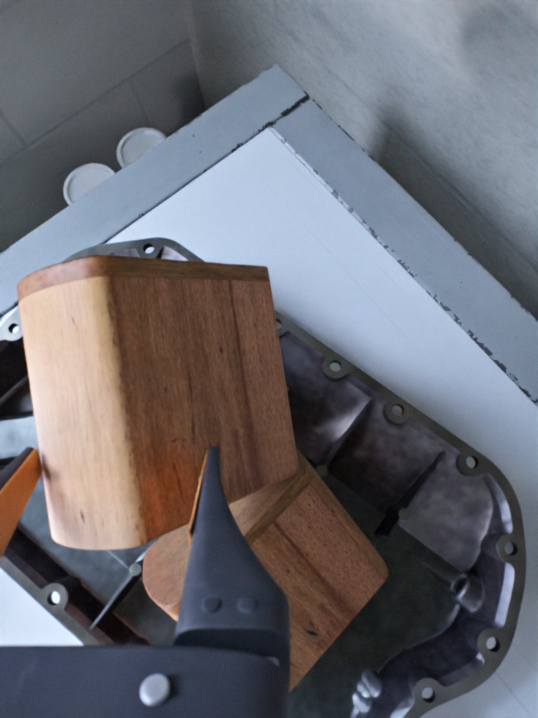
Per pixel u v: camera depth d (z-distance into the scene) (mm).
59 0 692
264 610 128
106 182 459
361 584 313
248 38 718
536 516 377
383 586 364
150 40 834
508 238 542
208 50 851
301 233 442
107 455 178
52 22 708
